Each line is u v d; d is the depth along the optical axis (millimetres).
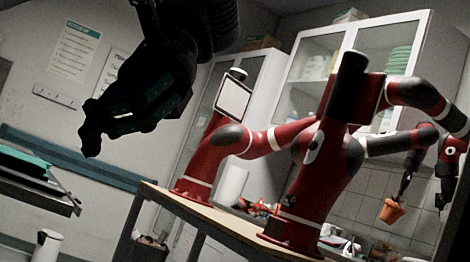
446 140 2060
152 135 4213
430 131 2159
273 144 2428
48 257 3566
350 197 2976
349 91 1563
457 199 333
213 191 3502
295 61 3428
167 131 4263
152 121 345
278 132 2418
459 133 1883
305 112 3104
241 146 2340
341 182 1520
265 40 3959
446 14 2804
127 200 4154
